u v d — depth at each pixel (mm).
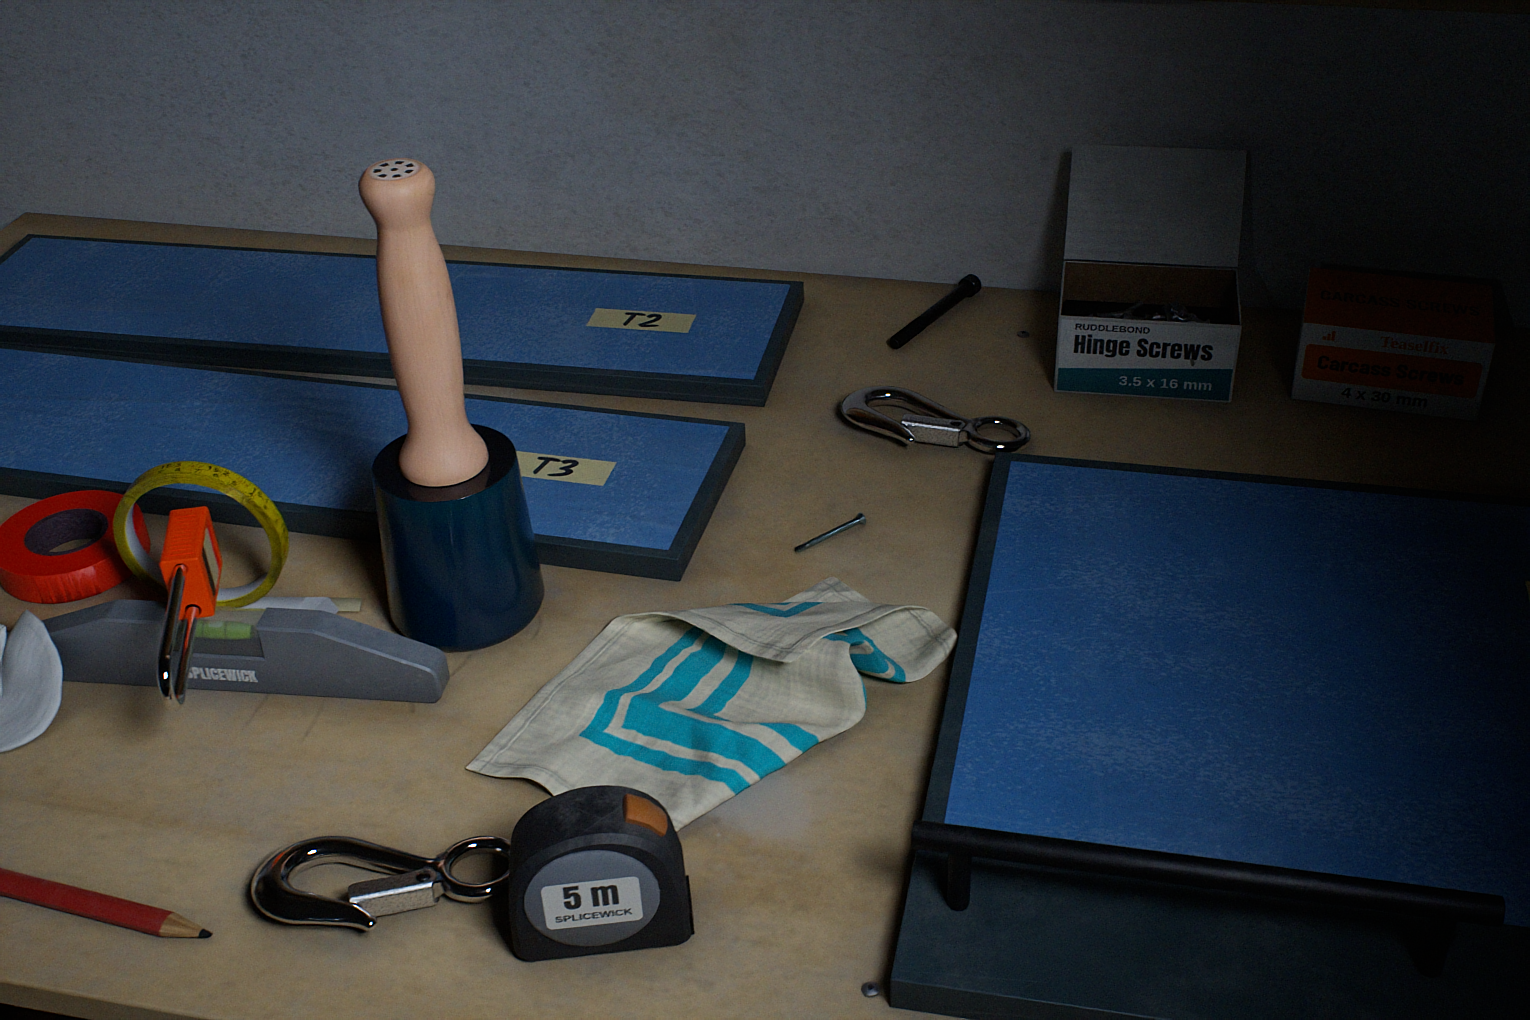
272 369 1160
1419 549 924
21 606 958
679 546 955
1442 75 1072
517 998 725
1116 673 851
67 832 814
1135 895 735
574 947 735
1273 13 1074
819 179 1210
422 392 844
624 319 1166
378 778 836
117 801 830
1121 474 992
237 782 837
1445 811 768
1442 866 742
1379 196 1125
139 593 964
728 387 1097
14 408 1101
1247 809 773
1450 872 739
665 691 872
